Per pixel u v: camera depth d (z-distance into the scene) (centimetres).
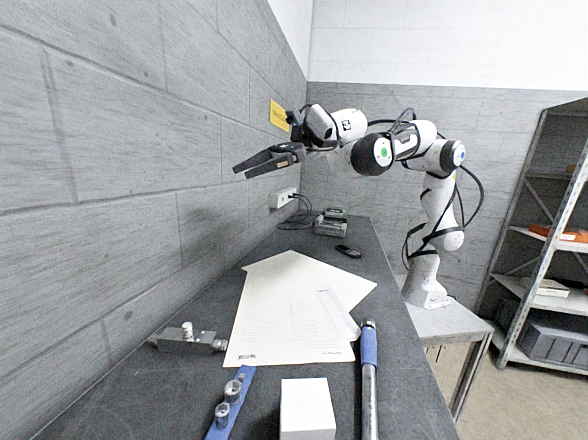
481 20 142.2
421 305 98.7
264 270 80.3
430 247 99.6
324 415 29.5
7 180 26.1
